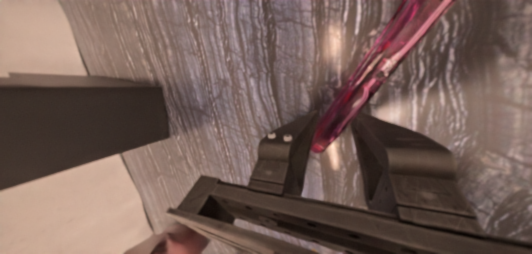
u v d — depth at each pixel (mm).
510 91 109
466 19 108
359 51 138
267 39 169
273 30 163
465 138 126
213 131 247
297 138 86
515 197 124
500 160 121
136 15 242
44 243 309
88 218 365
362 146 101
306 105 172
